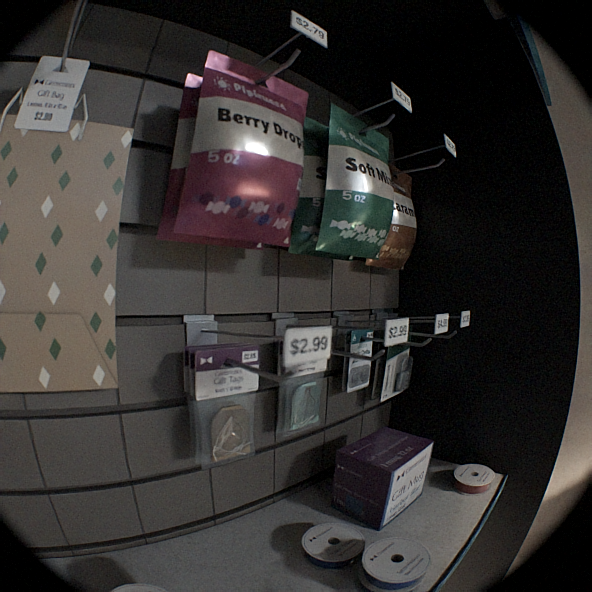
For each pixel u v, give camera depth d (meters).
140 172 0.316
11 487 0.202
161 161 0.331
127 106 0.295
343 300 0.537
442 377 0.572
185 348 0.320
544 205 0.412
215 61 0.256
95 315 0.260
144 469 0.316
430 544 0.303
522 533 0.361
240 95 0.268
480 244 0.518
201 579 0.254
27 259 0.215
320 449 0.512
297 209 0.409
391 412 0.657
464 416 0.525
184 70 0.336
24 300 0.214
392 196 0.395
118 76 0.281
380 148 0.428
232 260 0.398
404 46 0.601
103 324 0.265
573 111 0.563
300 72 0.481
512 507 0.400
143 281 0.325
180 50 0.328
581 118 0.546
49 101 0.206
